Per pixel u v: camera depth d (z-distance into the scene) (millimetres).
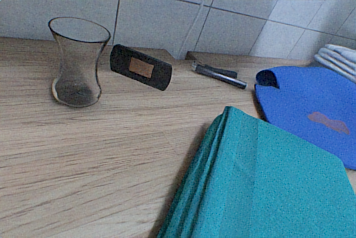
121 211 194
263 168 213
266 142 249
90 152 231
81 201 190
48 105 262
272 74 522
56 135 234
